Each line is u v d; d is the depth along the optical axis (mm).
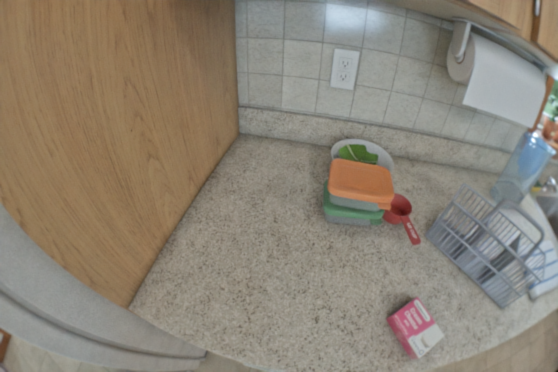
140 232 305
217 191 512
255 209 472
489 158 543
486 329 167
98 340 189
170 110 360
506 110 289
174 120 377
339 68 551
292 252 384
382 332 238
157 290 291
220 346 227
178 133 396
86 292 196
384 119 603
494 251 312
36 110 121
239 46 583
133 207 289
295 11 496
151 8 250
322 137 676
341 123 633
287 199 500
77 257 172
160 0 261
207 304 287
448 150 581
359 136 642
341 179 403
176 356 447
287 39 544
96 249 207
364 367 191
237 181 545
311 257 374
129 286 264
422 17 414
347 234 417
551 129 376
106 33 190
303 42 539
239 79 643
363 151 550
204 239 398
